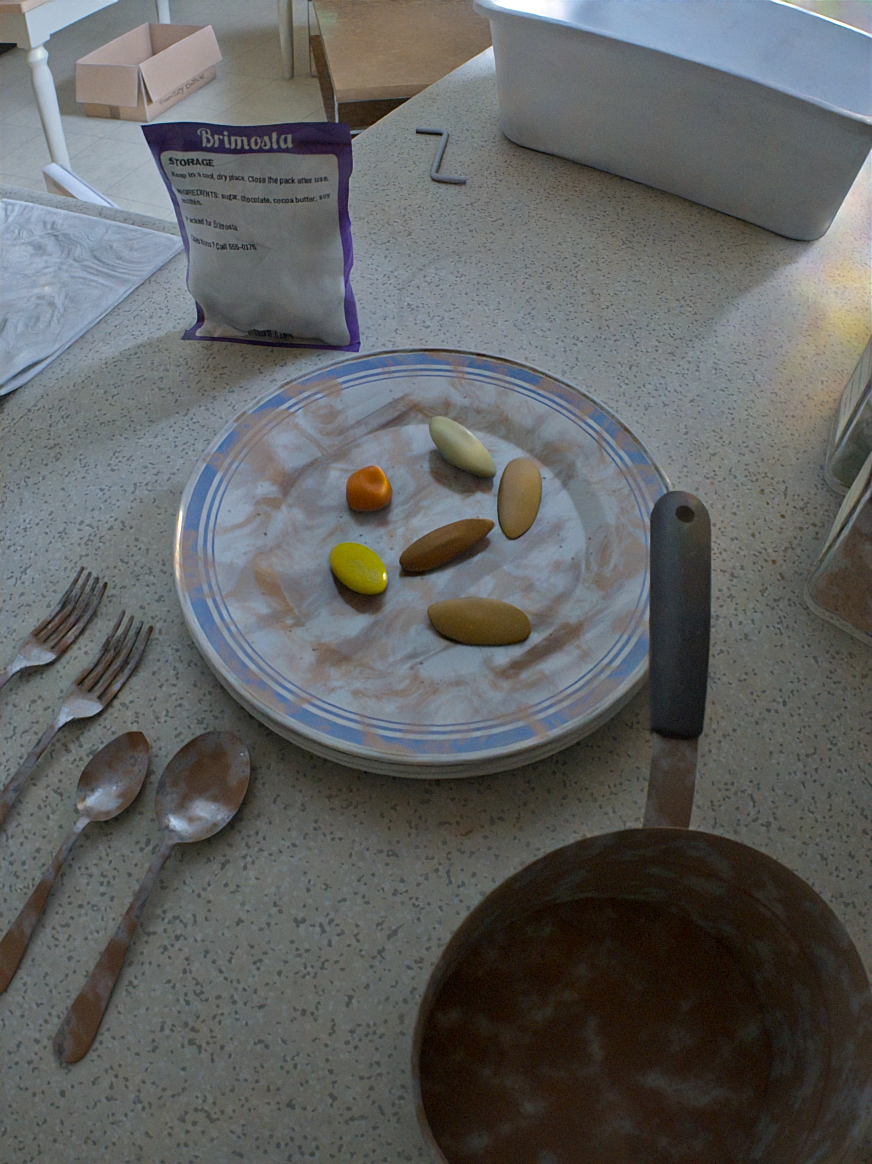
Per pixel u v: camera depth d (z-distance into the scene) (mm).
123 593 461
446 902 377
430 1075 331
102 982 343
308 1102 324
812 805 404
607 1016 346
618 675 403
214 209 492
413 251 637
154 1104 318
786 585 477
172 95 2609
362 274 619
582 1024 344
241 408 539
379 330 583
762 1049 335
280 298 538
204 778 403
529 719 392
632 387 560
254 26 3118
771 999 335
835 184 613
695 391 561
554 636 428
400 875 384
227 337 577
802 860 388
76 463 512
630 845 306
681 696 322
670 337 591
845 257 674
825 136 572
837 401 565
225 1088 325
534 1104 324
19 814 389
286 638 417
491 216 669
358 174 703
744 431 543
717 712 432
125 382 552
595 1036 341
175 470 510
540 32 618
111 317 591
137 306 598
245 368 560
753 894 313
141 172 2372
